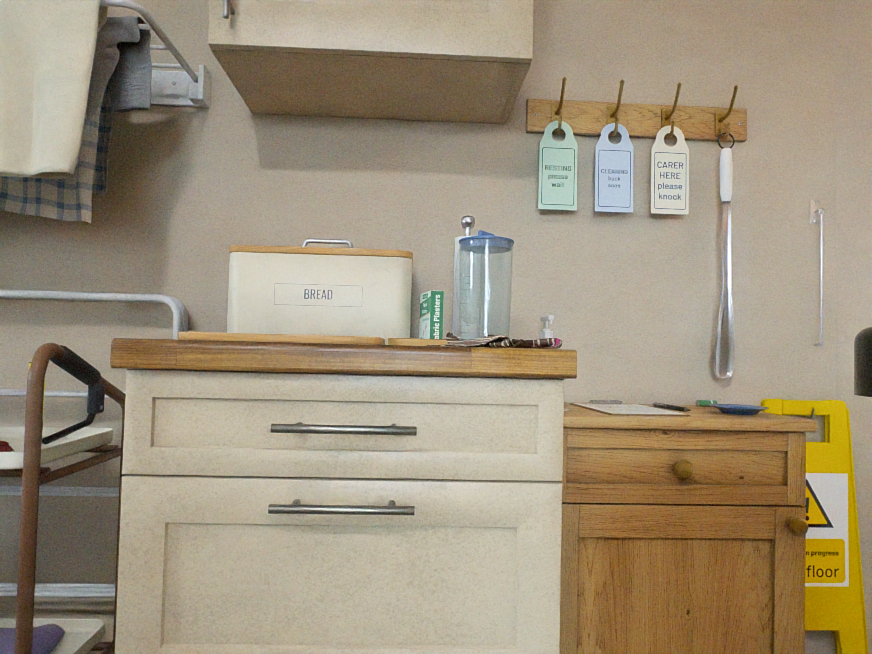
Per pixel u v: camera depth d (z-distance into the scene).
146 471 0.796
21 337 1.359
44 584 1.288
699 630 1.106
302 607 0.806
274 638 0.803
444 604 0.815
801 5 1.475
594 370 1.417
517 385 0.823
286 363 0.790
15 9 1.021
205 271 1.384
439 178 1.417
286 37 1.087
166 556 0.799
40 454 0.899
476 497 0.815
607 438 1.103
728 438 1.114
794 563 1.111
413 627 0.812
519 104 1.432
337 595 0.809
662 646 1.102
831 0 1.479
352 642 0.807
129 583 0.790
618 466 1.110
